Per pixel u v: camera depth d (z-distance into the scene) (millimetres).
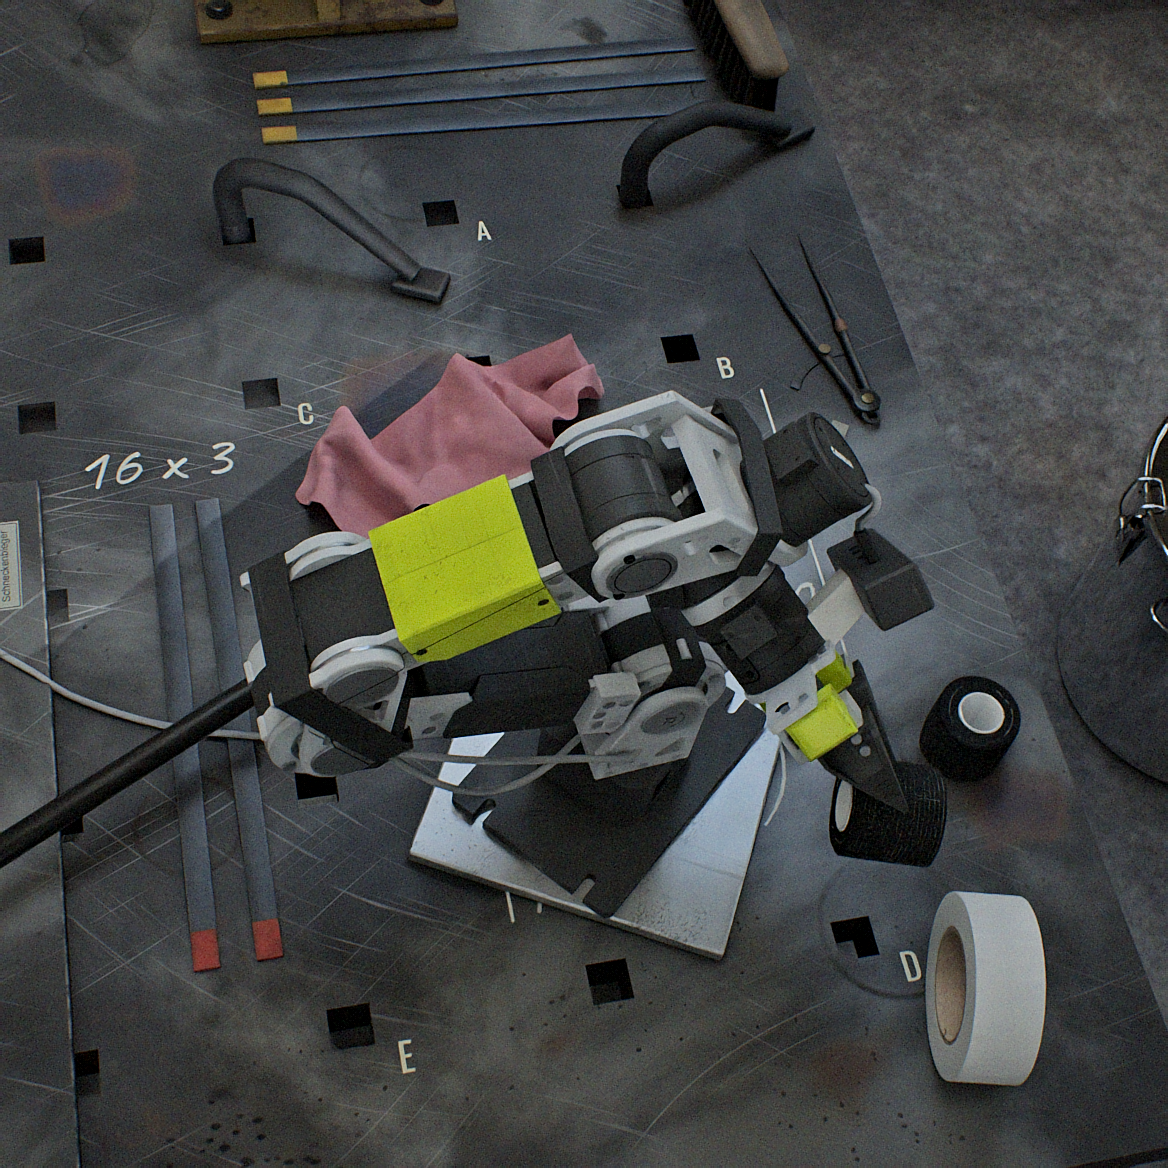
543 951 1088
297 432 1276
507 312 1353
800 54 2743
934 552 1273
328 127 1433
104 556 1206
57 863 1078
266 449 1265
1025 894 1139
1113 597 2011
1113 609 2014
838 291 1396
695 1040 1068
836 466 887
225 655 1172
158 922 1075
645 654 996
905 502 1294
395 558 876
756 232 1421
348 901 1093
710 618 925
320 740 908
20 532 1198
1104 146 2698
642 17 1542
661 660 993
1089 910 1137
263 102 1441
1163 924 2029
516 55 1498
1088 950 1122
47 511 1221
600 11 1541
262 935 1074
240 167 1304
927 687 1213
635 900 1096
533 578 852
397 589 869
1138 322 2515
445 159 1431
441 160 1430
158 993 1052
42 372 1282
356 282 1354
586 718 995
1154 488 1909
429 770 1145
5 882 1069
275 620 877
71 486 1233
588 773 1080
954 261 2543
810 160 1469
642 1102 1045
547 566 857
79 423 1262
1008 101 2731
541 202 1416
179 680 1159
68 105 1423
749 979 1091
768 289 1390
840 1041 1076
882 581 883
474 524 873
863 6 2816
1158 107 2756
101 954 1061
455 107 1463
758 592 919
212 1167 1003
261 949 1069
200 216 1375
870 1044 1077
